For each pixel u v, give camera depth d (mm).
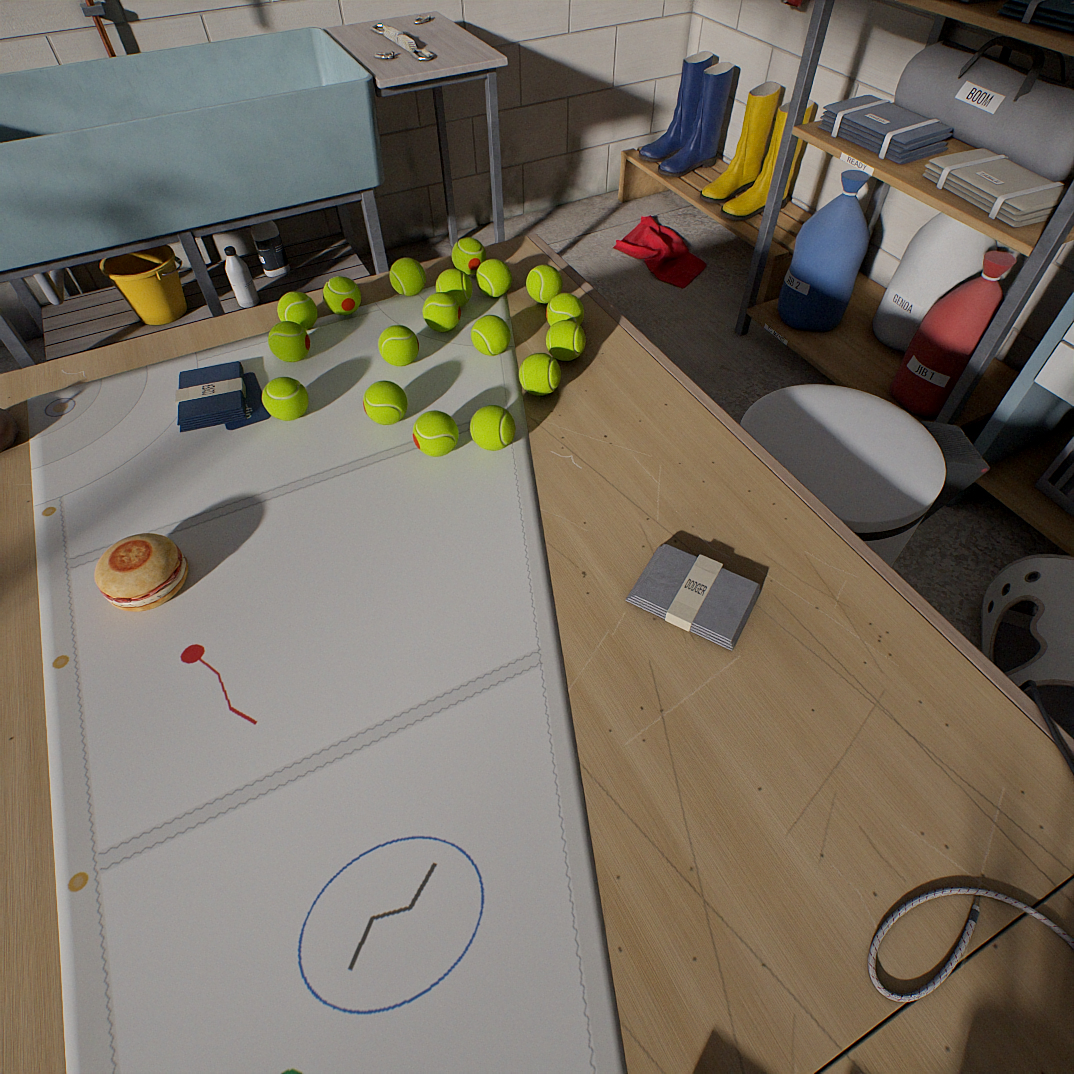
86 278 2529
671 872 649
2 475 998
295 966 603
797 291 2292
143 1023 578
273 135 1931
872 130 1855
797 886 640
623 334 1206
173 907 634
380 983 594
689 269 2853
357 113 1991
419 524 929
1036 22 1405
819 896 635
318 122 1960
